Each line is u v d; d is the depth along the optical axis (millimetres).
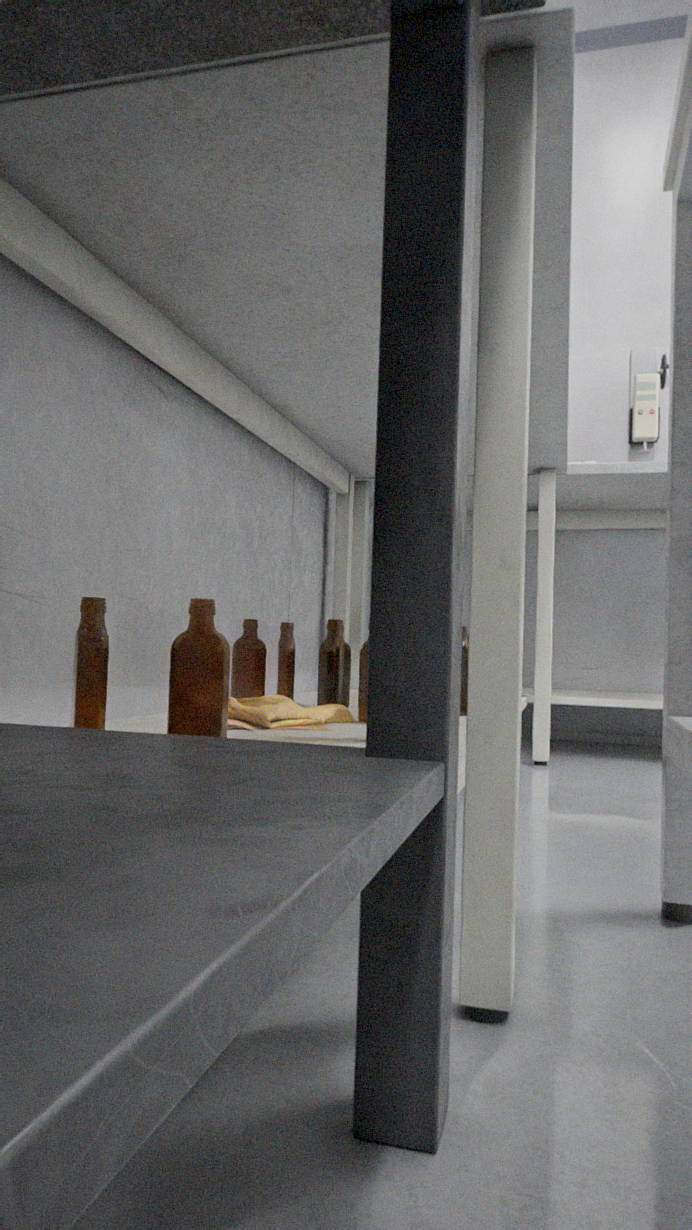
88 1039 129
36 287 1022
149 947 168
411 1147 457
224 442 1589
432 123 485
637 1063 565
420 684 470
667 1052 583
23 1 593
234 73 688
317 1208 408
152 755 450
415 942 463
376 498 482
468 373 513
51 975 152
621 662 2700
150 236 971
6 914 185
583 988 690
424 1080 457
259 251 998
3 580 974
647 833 1310
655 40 2777
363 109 729
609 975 720
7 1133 104
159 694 1357
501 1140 471
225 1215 401
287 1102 502
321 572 2238
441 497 472
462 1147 463
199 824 283
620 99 2797
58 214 928
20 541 1003
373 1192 422
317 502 2188
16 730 547
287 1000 646
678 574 889
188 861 235
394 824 327
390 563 478
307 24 605
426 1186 428
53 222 942
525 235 638
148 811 302
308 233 951
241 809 312
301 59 669
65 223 947
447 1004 484
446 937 473
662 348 2719
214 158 810
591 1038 600
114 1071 123
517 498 629
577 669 2735
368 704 477
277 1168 438
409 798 358
